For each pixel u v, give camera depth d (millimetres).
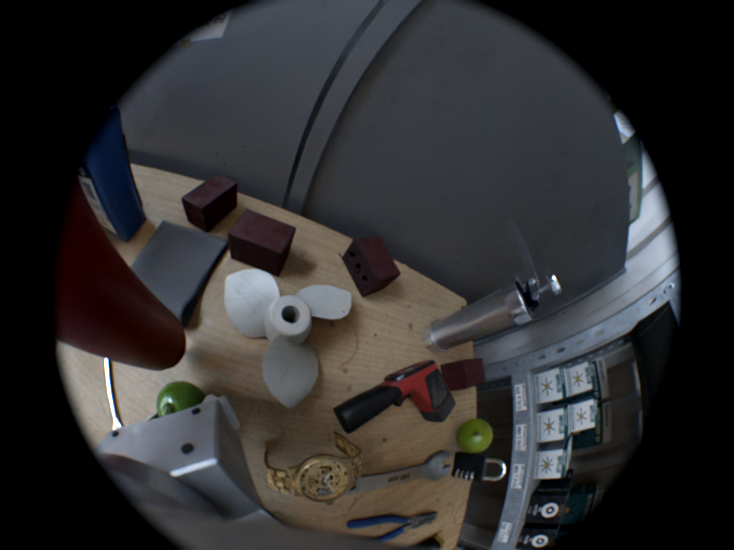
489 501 358
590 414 150
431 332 293
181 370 120
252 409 145
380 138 204
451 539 114
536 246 297
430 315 345
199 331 149
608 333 136
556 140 111
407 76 118
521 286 180
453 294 425
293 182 268
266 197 303
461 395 294
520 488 148
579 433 207
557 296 419
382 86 135
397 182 264
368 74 121
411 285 355
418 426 225
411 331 302
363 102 158
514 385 311
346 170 255
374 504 138
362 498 138
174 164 194
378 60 102
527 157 162
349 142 214
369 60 99
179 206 178
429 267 427
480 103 124
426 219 317
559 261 306
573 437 220
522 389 288
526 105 94
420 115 165
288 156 225
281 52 79
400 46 79
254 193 293
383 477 159
